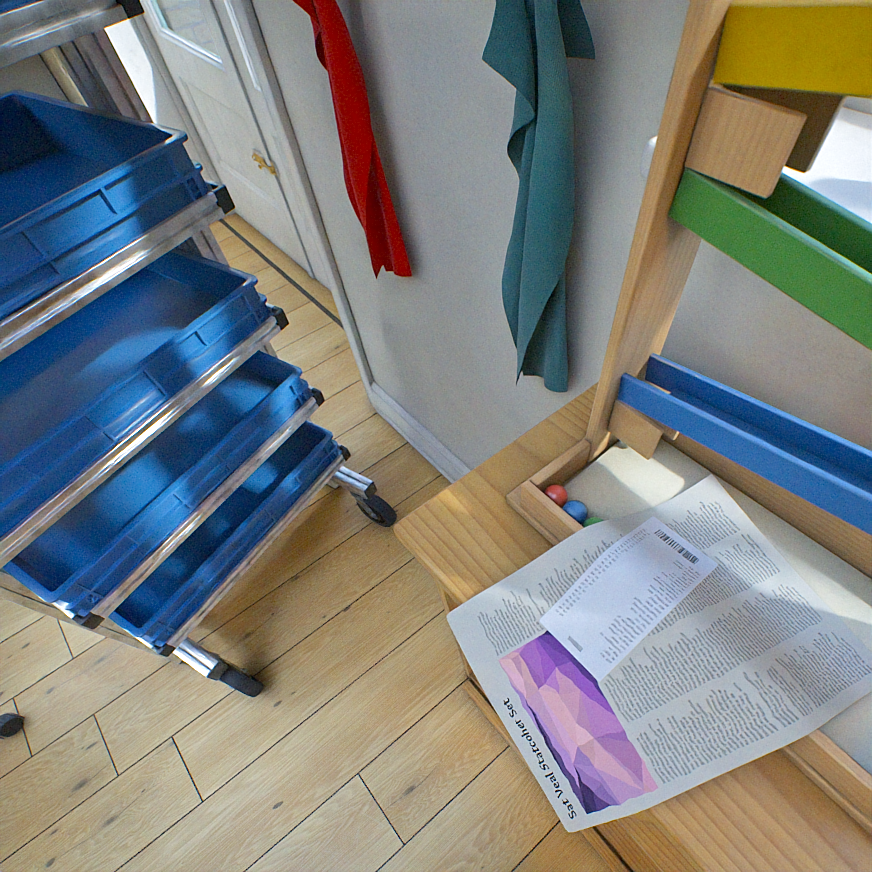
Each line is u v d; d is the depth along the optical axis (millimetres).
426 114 616
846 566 369
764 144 210
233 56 1368
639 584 352
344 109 642
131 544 757
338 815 1003
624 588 356
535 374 751
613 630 356
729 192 233
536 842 962
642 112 414
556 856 948
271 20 752
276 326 794
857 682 326
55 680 1180
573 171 464
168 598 949
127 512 831
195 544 1010
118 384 628
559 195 469
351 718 1100
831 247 241
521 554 423
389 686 1132
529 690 369
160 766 1068
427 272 849
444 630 1195
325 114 795
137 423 680
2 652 1224
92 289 549
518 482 463
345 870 954
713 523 399
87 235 530
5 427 689
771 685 313
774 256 234
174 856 981
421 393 1231
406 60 586
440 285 841
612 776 336
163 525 793
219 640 1211
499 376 875
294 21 709
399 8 547
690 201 248
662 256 288
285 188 1652
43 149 720
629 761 332
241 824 1004
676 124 220
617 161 458
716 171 231
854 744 314
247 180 1927
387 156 733
